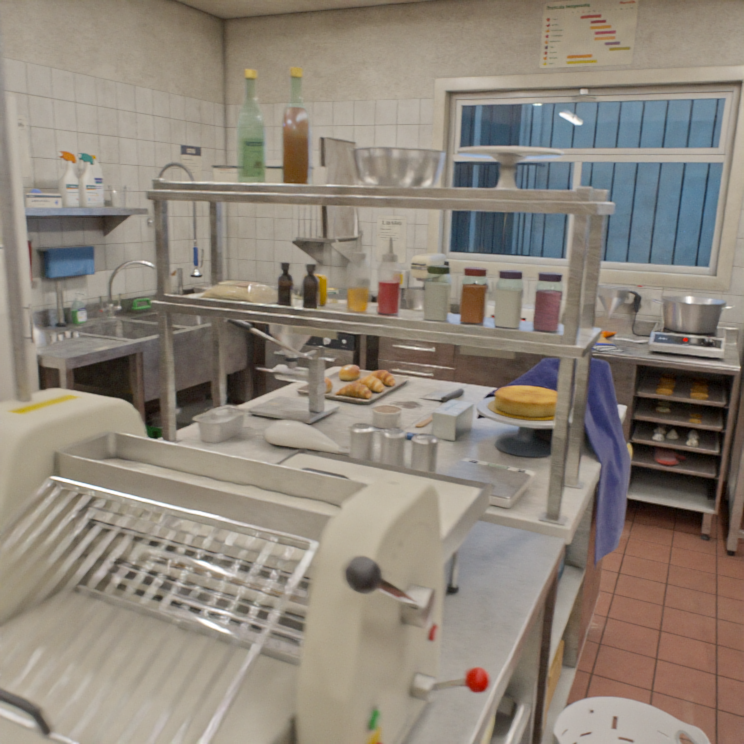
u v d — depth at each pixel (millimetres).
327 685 768
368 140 4590
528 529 1654
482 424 2356
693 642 2751
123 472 963
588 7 3911
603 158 4107
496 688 1076
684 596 3075
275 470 990
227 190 1832
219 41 4847
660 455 3721
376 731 835
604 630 2814
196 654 915
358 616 761
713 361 3446
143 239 4425
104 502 1120
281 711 818
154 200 1940
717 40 3694
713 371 3386
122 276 4304
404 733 937
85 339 3550
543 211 1514
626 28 3855
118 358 3625
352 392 2591
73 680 860
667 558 3405
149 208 4438
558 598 2053
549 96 4164
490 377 3875
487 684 896
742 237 3818
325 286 1997
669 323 3688
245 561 971
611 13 3871
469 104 4368
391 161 1668
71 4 3745
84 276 4042
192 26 4591
